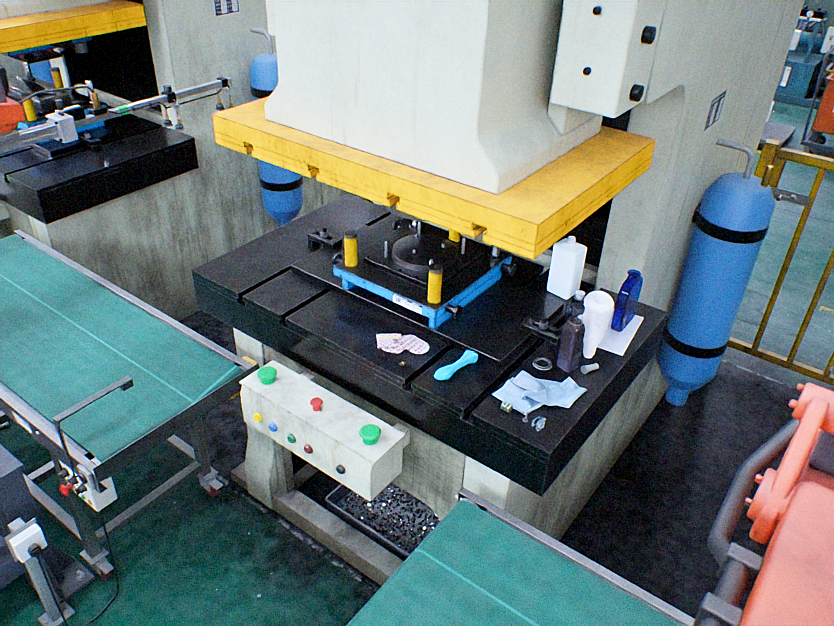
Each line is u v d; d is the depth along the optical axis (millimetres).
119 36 4144
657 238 2345
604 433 2797
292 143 1951
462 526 1887
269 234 2696
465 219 1695
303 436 2119
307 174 1969
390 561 2646
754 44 2442
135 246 3603
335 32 1777
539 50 1746
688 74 1959
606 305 1996
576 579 1762
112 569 2598
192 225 3850
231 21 3572
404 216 2098
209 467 2938
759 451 1082
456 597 1712
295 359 2311
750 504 927
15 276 2849
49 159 3228
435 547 1829
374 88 1779
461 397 1952
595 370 2066
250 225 4203
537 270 2528
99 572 2621
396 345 2110
